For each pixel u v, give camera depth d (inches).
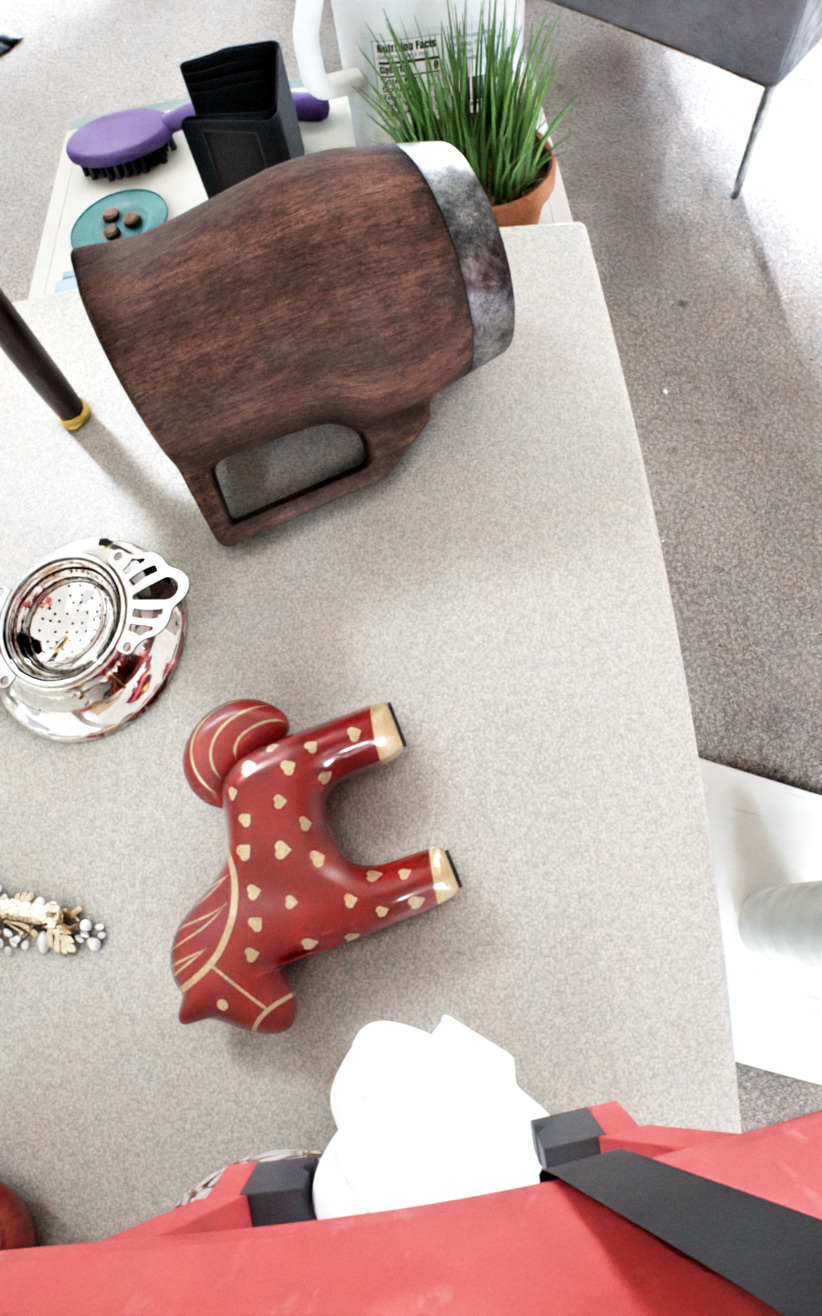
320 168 11.75
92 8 81.69
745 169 60.34
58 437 16.77
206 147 21.47
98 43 79.18
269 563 15.32
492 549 15.02
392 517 15.40
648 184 64.68
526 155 17.72
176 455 13.32
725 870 46.45
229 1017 11.56
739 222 62.61
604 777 13.55
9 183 72.45
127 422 16.70
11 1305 2.27
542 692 14.10
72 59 78.64
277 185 11.72
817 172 64.11
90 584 14.85
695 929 12.64
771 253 61.30
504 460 15.59
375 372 12.79
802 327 58.67
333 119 24.97
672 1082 11.91
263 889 11.80
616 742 13.72
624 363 58.64
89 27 80.44
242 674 14.67
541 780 13.63
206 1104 12.38
